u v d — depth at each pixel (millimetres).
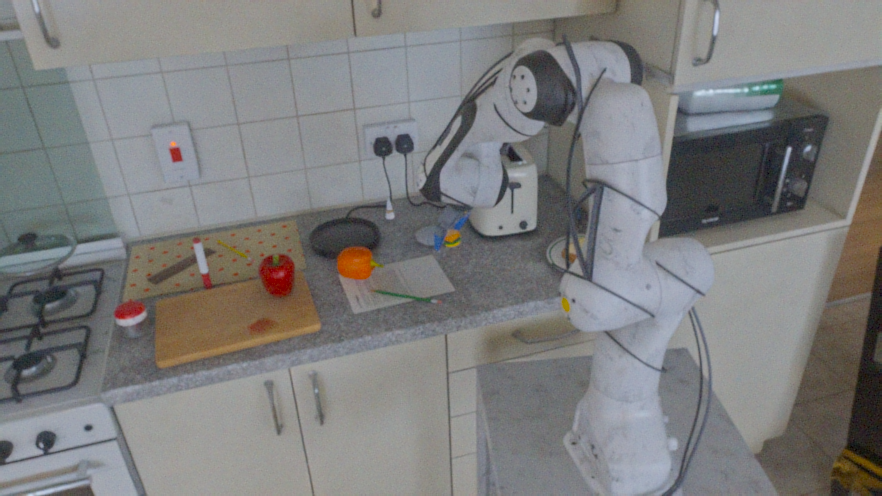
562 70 974
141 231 1793
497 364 1387
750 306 1795
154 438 1425
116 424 1377
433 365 1560
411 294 1545
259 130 1757
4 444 1282
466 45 1813
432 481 1753
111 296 1630
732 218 1703
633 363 1054
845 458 1893
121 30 1260
